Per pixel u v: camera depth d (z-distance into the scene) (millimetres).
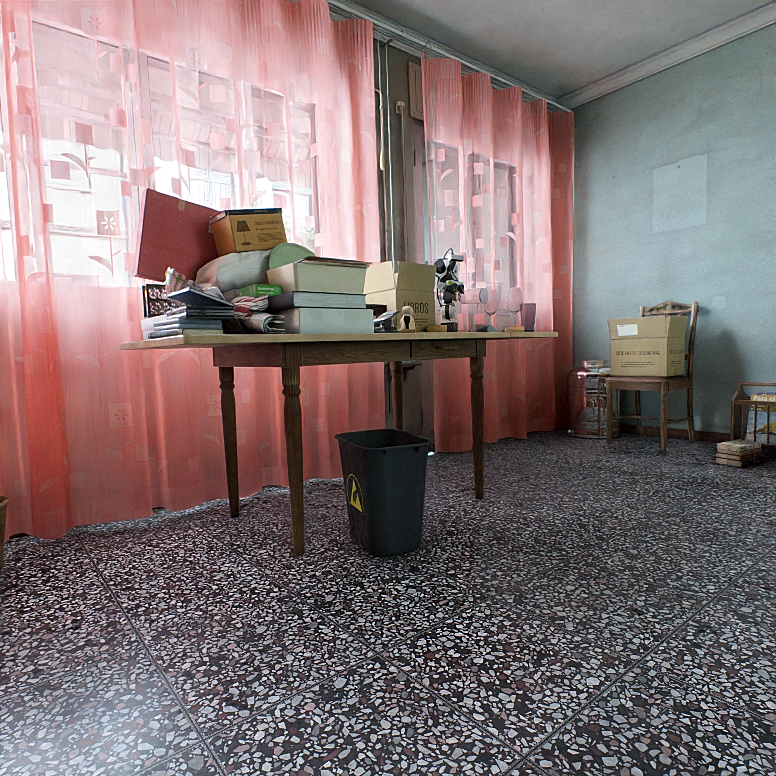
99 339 2066
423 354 2071
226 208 2318
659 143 3572
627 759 859
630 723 940
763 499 2203
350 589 1506
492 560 1674
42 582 1626
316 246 2674
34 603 1487
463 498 2370
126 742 936
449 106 3179
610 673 1083
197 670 1143
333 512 2230
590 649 1170
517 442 3684
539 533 1898
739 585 1447
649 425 3769
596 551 1717
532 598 1415
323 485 2686
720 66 3258
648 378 3267
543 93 3942
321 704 1019
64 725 985
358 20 2751
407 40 2995
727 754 862
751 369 3250
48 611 1437
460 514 2145
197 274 2049
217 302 1668
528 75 3688
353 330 1844
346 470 1873
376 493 1687
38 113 1940
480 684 1063
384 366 3189
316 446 2748
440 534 1923
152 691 1077
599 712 970
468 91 3360
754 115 3140
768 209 3121
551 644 1195
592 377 3673
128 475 2127
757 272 3188
